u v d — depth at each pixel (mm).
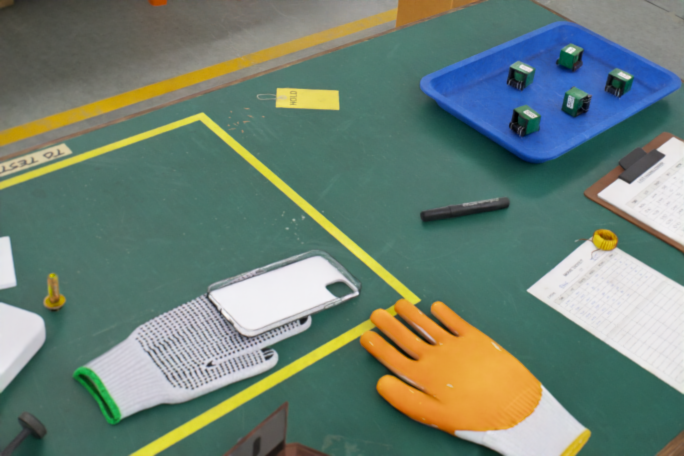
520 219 1248
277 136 1342
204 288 1078
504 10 1761
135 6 3160
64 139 1280
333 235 1178
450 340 1024
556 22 1673
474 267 1159
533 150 1382
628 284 1164
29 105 2619
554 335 1079
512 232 1224
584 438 954
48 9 3077
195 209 1190
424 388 973
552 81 1557
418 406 946
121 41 2961
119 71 2816
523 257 1185
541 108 1482
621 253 1213
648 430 981
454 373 980
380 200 1248
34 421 874
